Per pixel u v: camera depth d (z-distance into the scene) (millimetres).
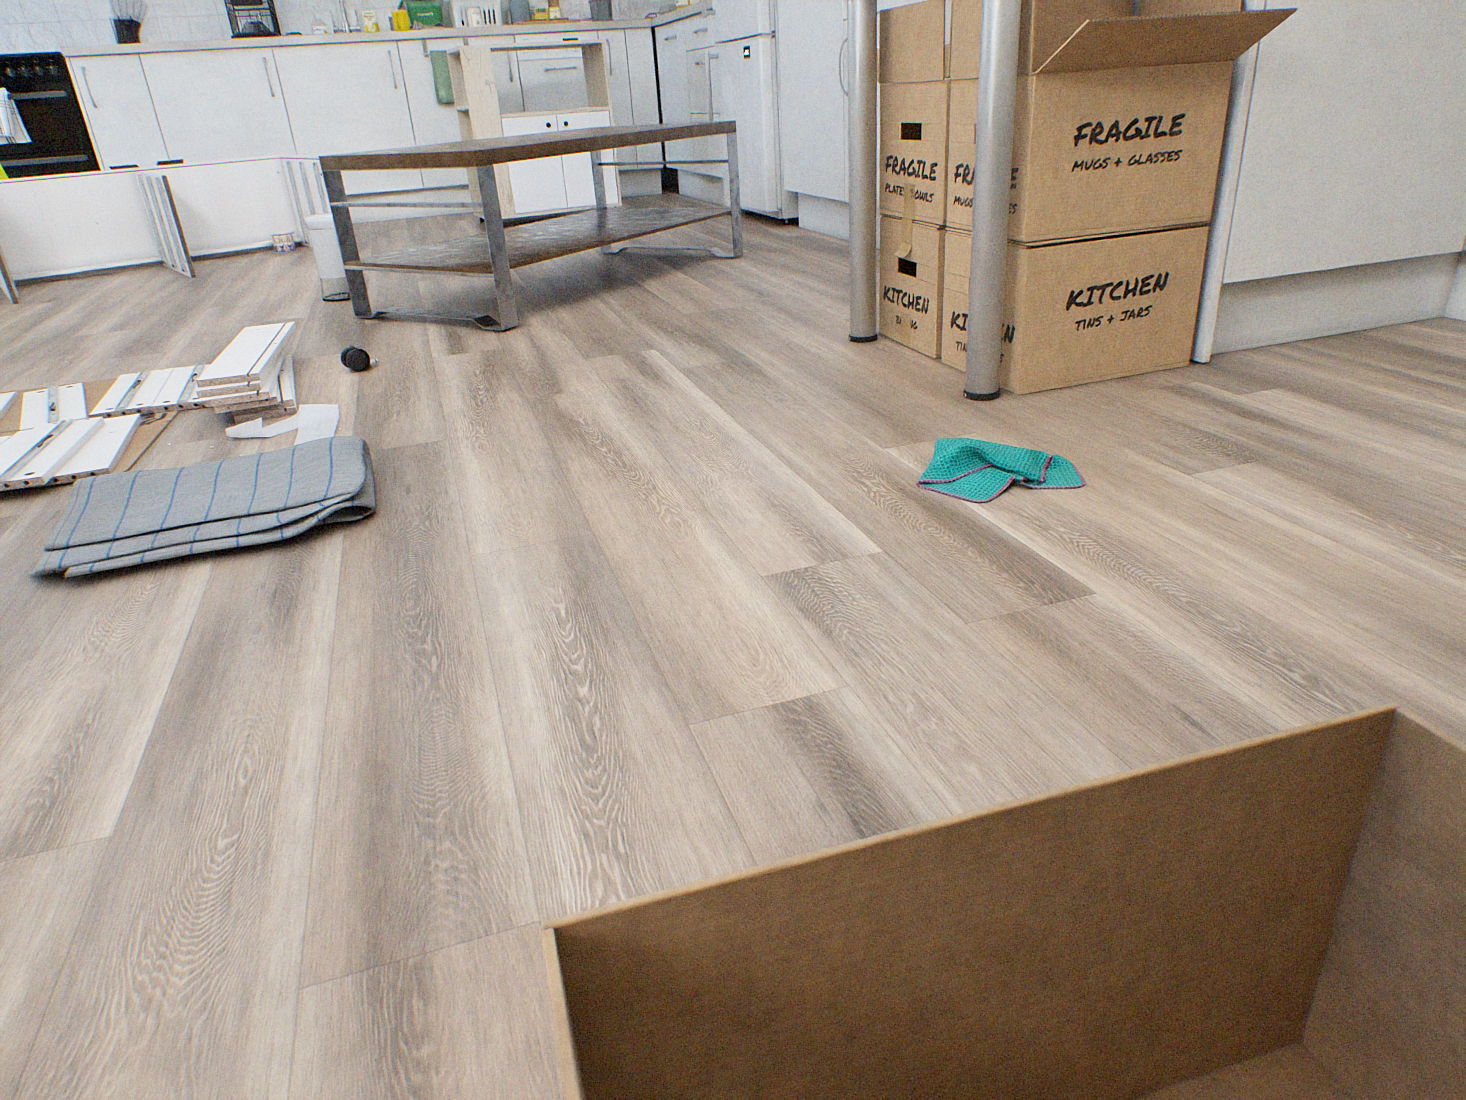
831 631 1055
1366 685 905
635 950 396
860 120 2003
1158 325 1816
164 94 4756
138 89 4716
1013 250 1702
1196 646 983
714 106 4601
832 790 818
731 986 421
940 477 1411
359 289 2826
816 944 425
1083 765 827
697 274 3151
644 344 2317
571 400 1925
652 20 5258
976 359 1732
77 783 892
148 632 1151
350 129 5058
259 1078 606
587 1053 413
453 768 878
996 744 860
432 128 5174
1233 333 1932
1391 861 488
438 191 5366
